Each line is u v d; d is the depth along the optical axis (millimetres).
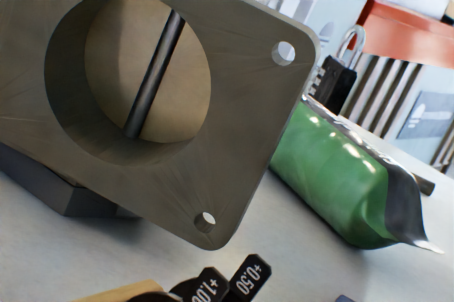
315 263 456
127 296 280
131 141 391
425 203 687
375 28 2683
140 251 376
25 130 368
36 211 367
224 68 338
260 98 337
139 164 362
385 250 529
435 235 612
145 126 395
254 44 333
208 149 348
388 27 2770
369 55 2826
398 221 488
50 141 366
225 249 420
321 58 2517
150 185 359
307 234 493
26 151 370
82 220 379
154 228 405
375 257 509
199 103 386
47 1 350
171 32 377
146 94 388
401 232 486
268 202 515
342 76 754
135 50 387
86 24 384
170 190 357
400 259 526
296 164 531
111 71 393
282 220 496
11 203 364
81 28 381
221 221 355
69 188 370
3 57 362
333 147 516
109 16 386
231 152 346
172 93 388
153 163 359
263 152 343
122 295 279
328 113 552
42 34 355
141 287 290
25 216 358
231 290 270
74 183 369
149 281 297
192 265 386
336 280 447
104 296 273
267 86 335
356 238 494
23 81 362
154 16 381
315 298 413
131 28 385
